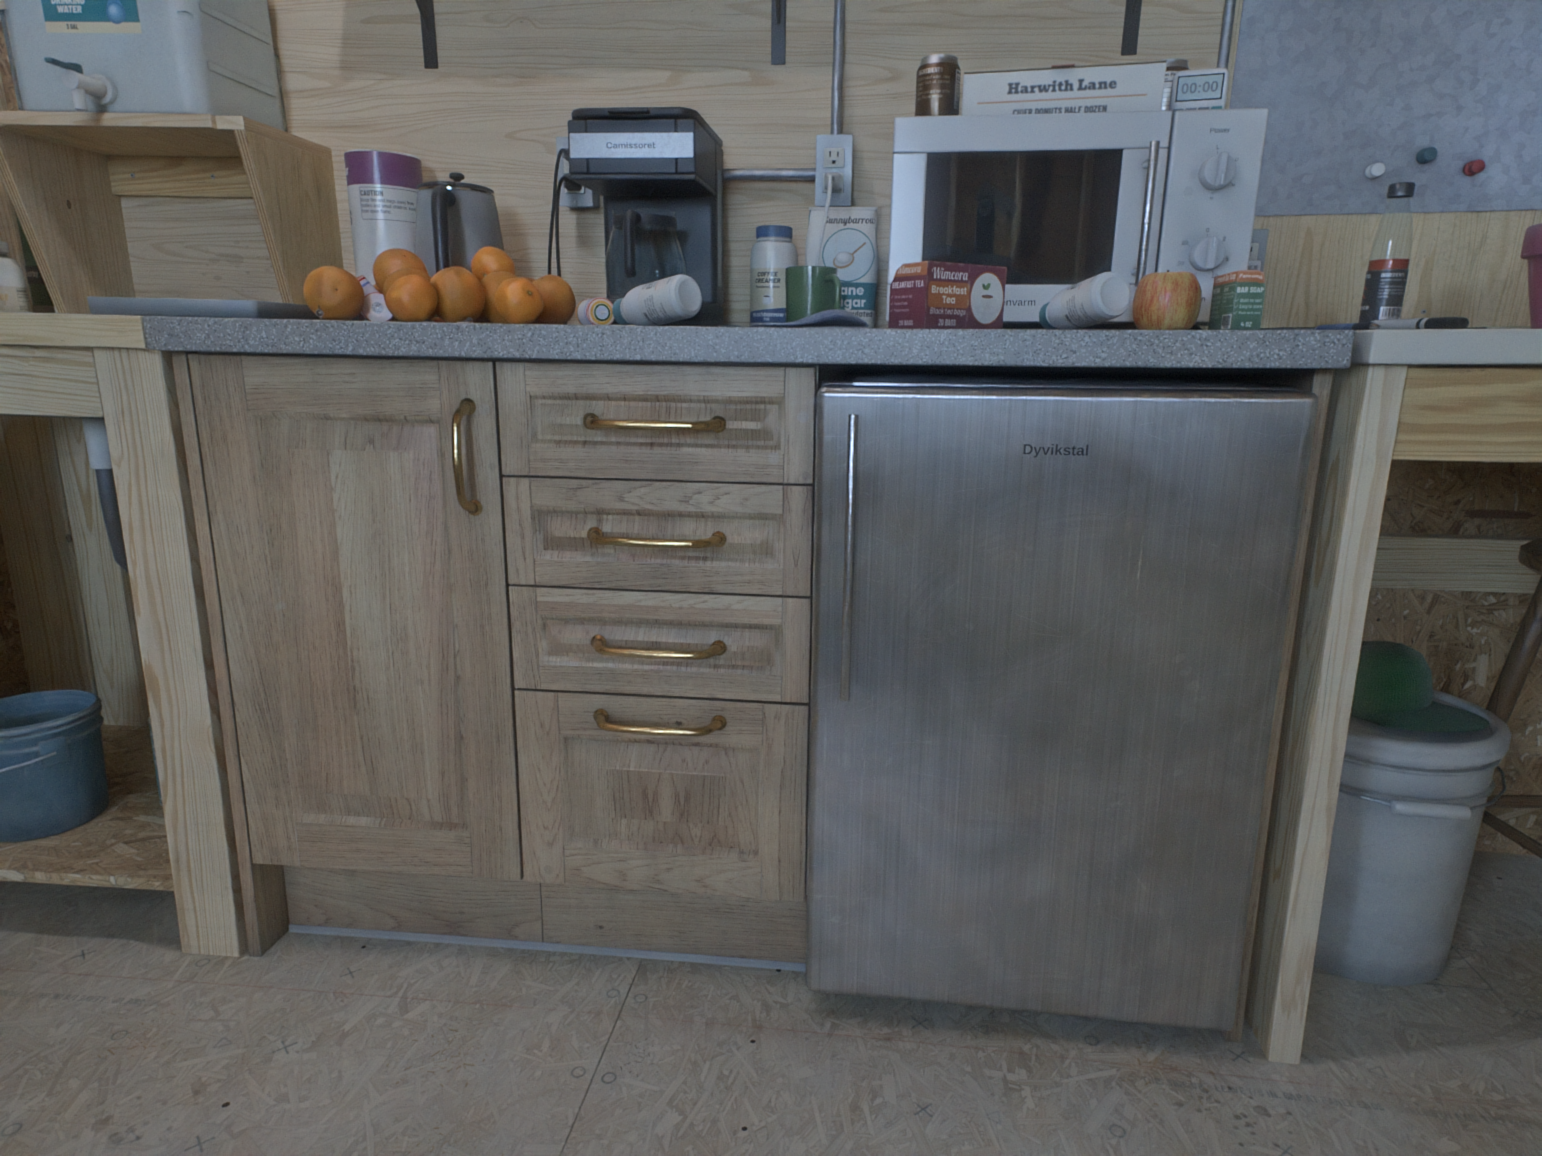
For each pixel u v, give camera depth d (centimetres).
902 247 129.1
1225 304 108.8
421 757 133.5
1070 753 118.2
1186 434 108.1
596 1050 125.4
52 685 202.6
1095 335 106.8
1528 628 143.0
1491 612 169.9
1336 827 138.2
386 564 127.5
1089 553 112.4
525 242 173.1
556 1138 111.9
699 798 130.1
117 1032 128.9
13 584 198.1
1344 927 140.6
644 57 163.8
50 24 150.4
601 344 113.4
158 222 180.0
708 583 122.8
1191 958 122.6
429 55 167.3
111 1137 112.6
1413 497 167.0
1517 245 155.5
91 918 153.8
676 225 149.4
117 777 175.4
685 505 120.8
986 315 117.5
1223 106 132.3
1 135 157.1
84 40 150.4
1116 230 125.7
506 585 126.4
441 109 169.5
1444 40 150.1
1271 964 125.3
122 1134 112.9
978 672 117.2
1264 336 104.9
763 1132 112.9
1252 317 106.0
